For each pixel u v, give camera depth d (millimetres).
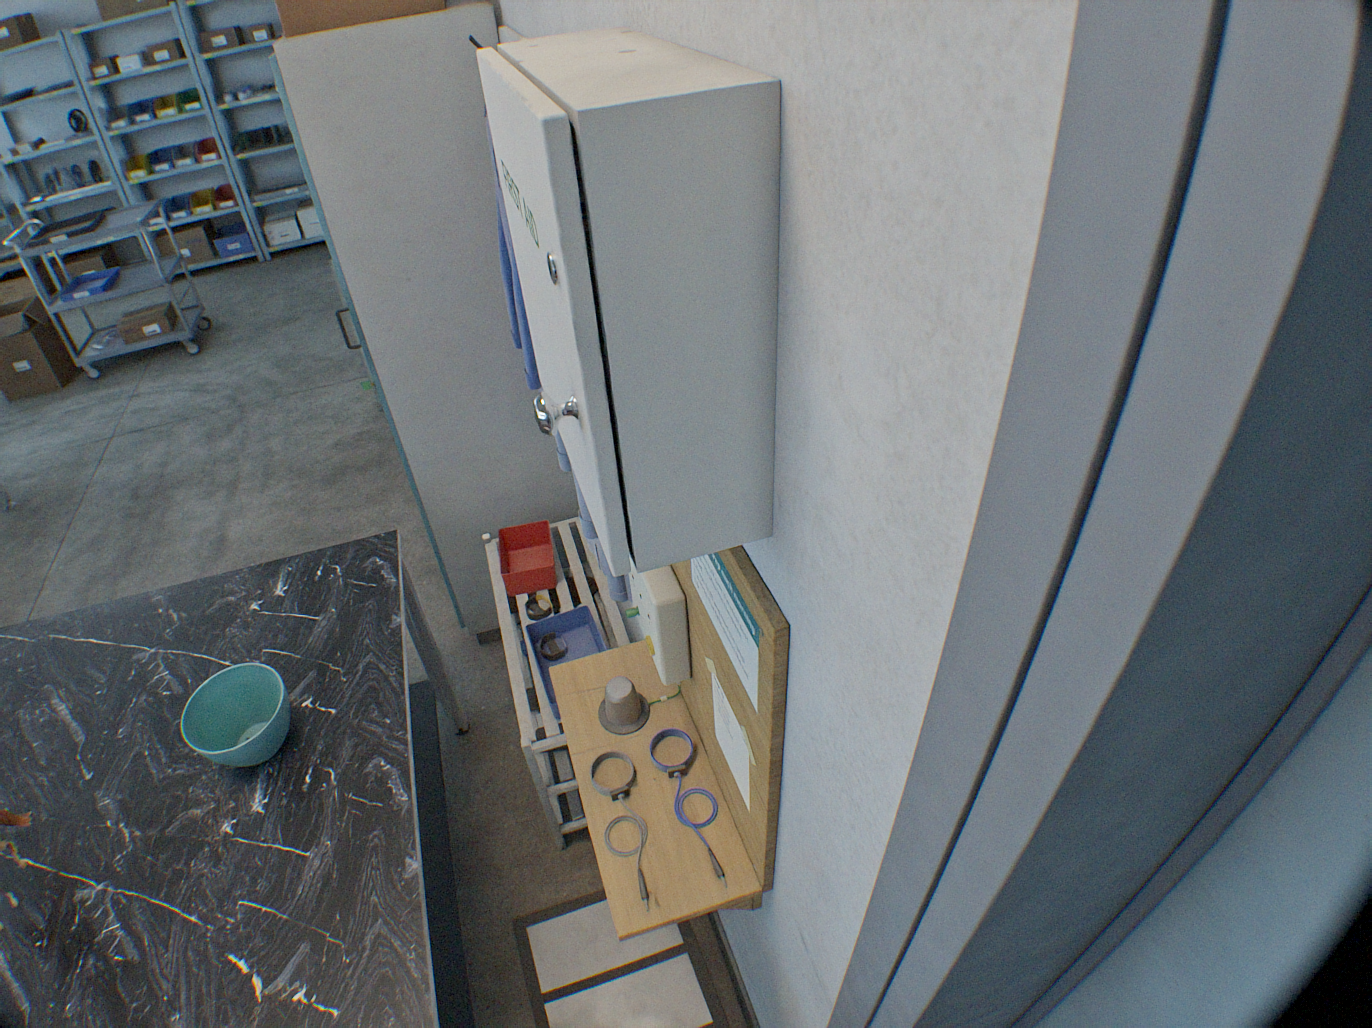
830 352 443
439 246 1667
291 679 1417
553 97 452
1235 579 250
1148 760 332
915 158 317
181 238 5348
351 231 1595
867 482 438
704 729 1094
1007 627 321
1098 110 210
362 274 1653
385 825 1162
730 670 834
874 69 328
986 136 271
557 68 516
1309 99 150
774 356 524
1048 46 230
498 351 1852
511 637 1827
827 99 374
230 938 1022
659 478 558
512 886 1791
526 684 1938
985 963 484
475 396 1905
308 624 1530
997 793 364
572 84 459
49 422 3939
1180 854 466
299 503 3124
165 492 3283
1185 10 172
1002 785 358
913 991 535
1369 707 329
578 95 429
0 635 1566
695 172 433
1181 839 461
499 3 1448
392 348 1771
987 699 349
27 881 1091
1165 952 511
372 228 1604
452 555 2177
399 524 2953
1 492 3244
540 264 563
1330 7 136
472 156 1579
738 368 521
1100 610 267
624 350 487
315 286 5074
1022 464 287
